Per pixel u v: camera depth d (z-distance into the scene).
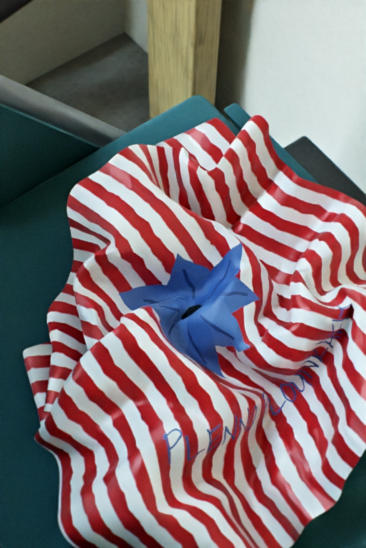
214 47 0.892
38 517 0.443
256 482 0.449
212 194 0.498
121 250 0.460
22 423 0.470
